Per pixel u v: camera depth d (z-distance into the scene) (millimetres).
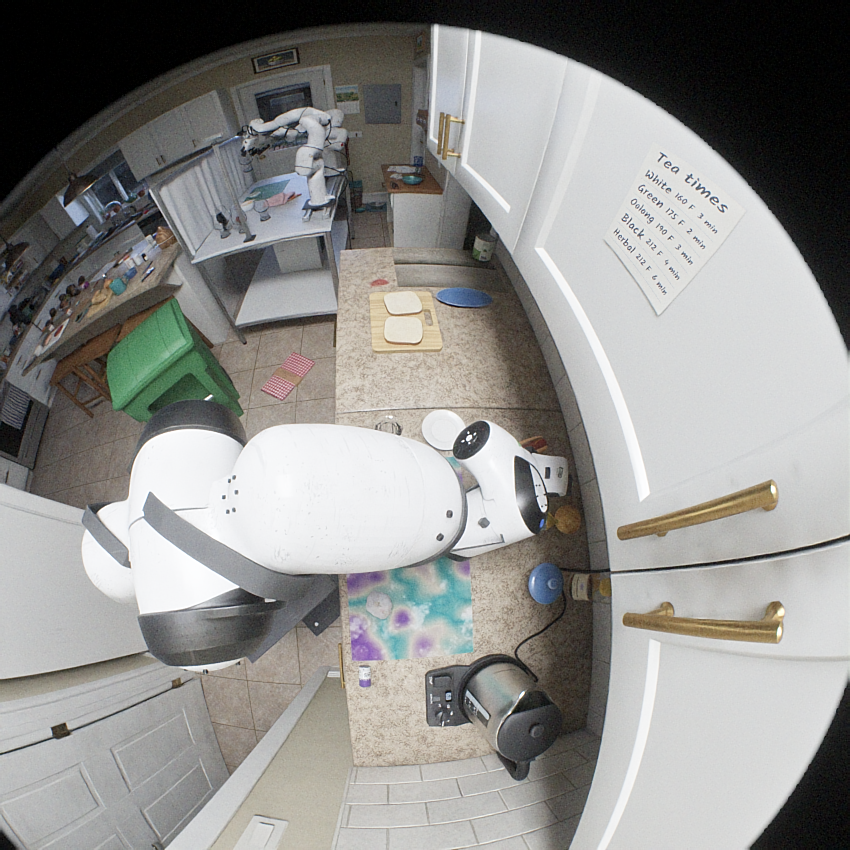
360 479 172
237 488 162
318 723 843
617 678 191
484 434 391
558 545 677
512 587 663
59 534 818
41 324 1369
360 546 182
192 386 1333
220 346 1897
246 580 170
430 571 674
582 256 176
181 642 153
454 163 336
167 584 158
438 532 222
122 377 946
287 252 1562
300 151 650
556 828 267
